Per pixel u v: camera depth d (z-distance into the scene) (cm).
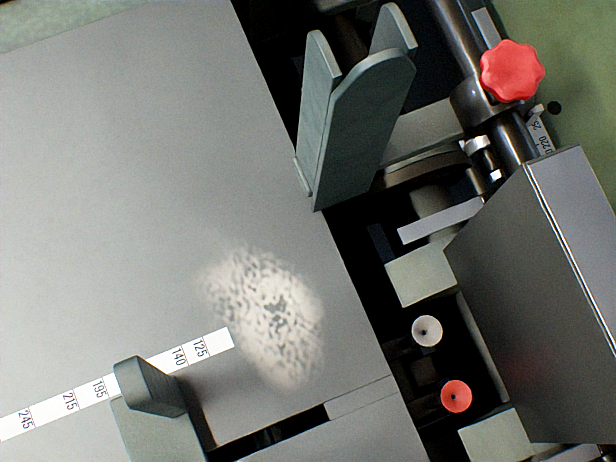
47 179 62.7
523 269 48.3
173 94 64.5
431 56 106.4
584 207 42.6
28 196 62.4
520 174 43.6
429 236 77.2
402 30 41.1
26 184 62.5
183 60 65.1
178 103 64.3
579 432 49.7
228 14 66.0
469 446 64.7
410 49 40.9
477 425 64.5
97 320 60.7
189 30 65.6
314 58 42.5
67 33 65.1
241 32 65.7
